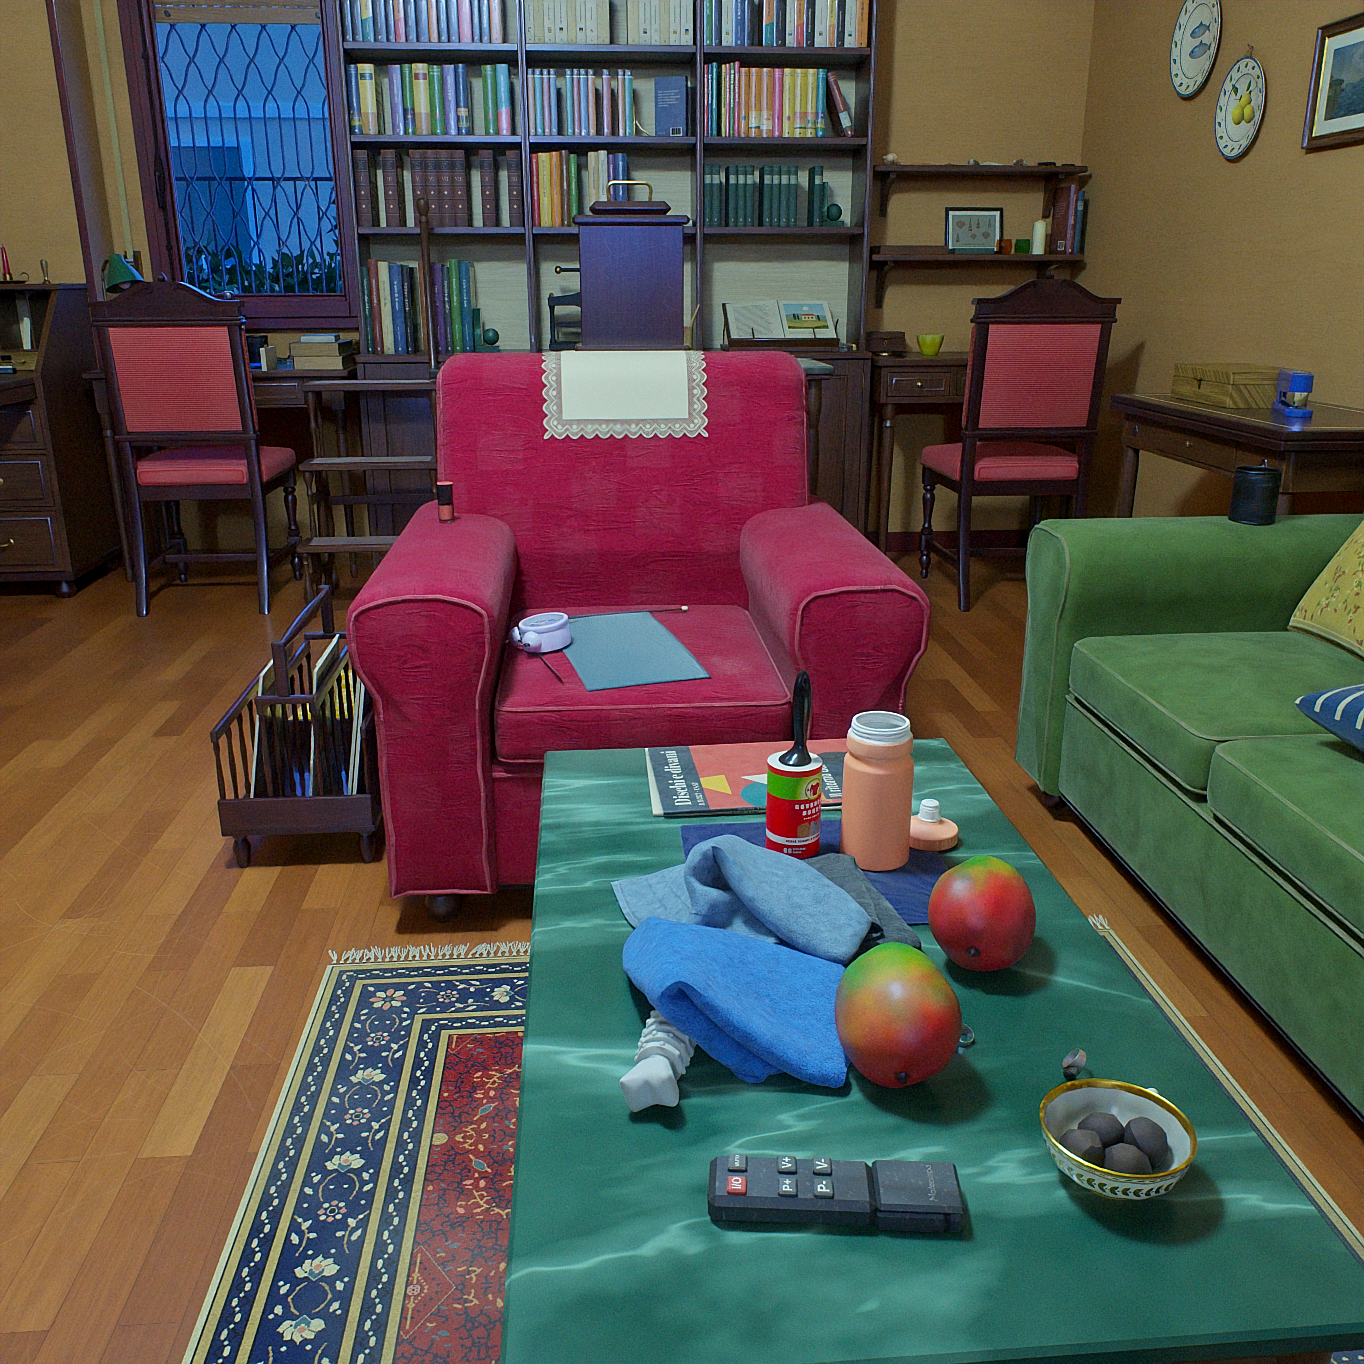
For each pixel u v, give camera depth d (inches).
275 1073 66.62
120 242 179.76
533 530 97.19
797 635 75.77
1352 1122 62.48
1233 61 135.80
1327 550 90.06
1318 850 59.55
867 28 161.48
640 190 173.55
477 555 83.20
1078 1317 29.20
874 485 190.45
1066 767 93.07
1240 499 91.73
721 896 43.89
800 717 50.61
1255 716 72.83
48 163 166.95
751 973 40.06
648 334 107.72
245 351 150.05
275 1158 59.87
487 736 76.91
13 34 161.81
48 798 102.10
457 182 163.26
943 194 177.83
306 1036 69.63
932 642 145.26
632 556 98.28
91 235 171.13
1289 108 125.40
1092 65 172.86
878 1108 36.61
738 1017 37.28
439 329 167.45
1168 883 76.61
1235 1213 32.43
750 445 98.17
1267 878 65.39
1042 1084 37.67
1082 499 157.97
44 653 141.89
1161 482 155.85
